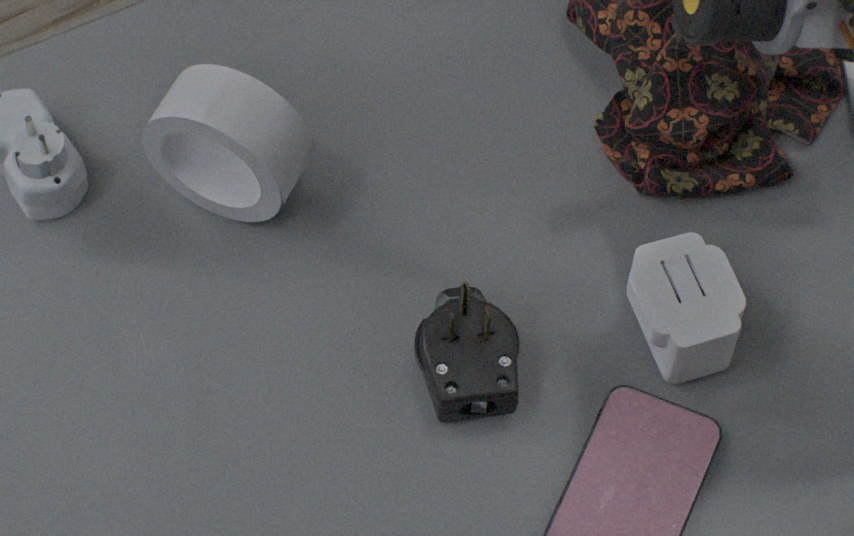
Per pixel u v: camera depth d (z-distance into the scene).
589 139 1.418
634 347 1.329
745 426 1.299
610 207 1.388
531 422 1.298
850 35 1.133
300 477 1.274
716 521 1.262
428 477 1.276
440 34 1.466
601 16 1.433
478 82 1.443
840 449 1.291
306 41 1.460
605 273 1.359
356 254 1.363
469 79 1.444
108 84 1.437
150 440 1.285
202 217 1.377
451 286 1.351
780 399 1.310
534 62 1.454
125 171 1.396
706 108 1.385
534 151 1.412
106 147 1.407
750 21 1.128
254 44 1.458
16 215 1.375
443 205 1.386
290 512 1.261
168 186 1.390
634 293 1.290
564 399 1.307
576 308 1.344
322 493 1.268
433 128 1.421
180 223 1.374
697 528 1.259
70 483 1.268
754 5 1.123
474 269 1.359
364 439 1.289
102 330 1.328
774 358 1.326
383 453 1.284
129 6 1.475
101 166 1.398
